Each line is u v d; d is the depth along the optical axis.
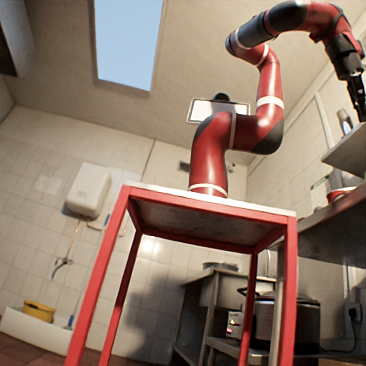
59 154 2.744
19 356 1.047
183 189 2.868
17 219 2.248
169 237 0.828
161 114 2.731
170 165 3.000
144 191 0.583
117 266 2.269
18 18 1.547
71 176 2.639
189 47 1.931
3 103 2.705
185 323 2.123
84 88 2.563
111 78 2.328
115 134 3.066
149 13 1.669
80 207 2.223
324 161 1.088
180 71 2.173
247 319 0.683
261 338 0.868
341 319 0.981
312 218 0.612
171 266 2.385
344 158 1.033
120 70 2.223
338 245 0.691
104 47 2.009
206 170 0.736
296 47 1.697
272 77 0.808
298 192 1.809
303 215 1.653
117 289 2.158
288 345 0.401
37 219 2.305
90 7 1.705
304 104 1.983
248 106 0.952
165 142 3.167
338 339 0.949
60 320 1.863
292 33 1.605
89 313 0.426
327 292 1.155
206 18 1.670
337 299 1.062
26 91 2.728
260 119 0.741
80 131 2.976
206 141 0.765
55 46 2.093
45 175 2.564
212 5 1.567
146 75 2.230
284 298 0.463
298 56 1.760
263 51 0.838
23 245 2.138
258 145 0.742
